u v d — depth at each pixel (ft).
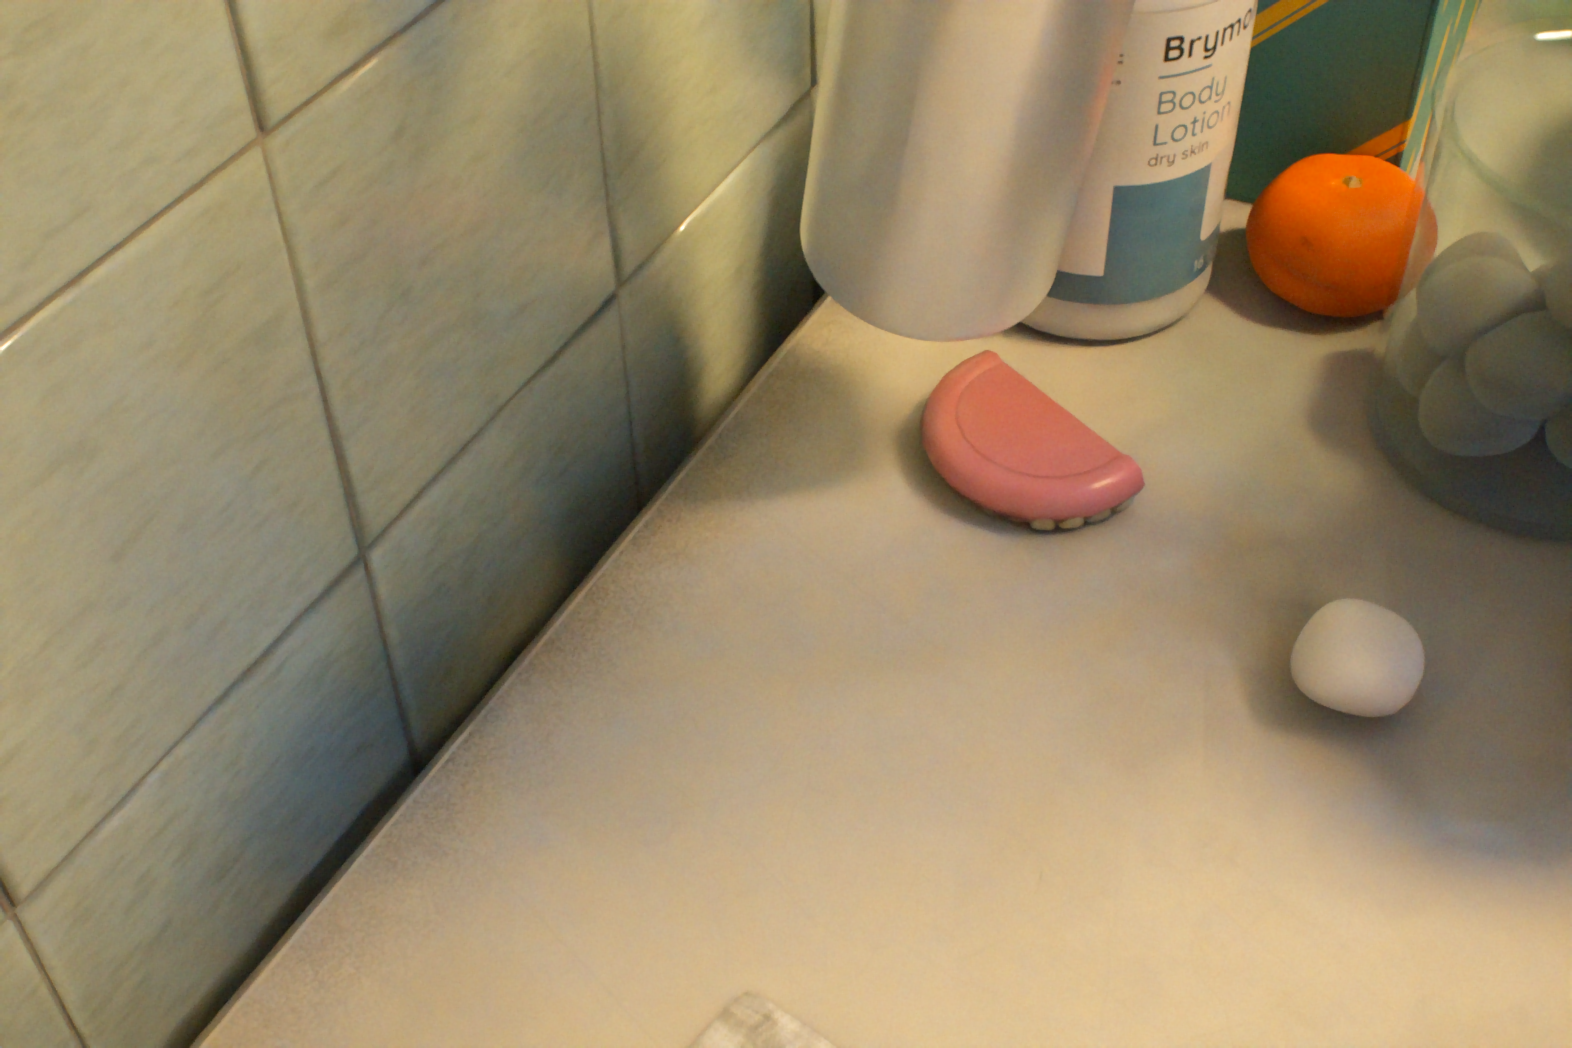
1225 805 1.419
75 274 1.075
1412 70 1.801
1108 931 1.342
